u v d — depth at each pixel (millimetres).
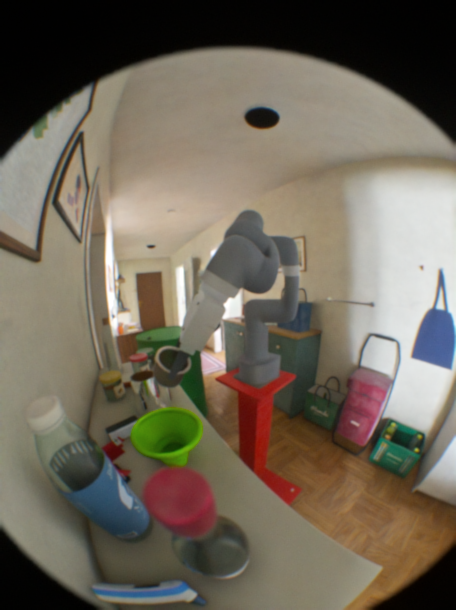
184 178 1331
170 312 6021
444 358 677
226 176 1373
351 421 1151
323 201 1243
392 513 494
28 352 182
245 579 95
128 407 504
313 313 1697
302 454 1246
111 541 118
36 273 208
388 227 863
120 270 4734
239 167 1209
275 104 376
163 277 5572
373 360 1242
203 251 3414
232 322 2201
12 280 123
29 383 169
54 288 318
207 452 358
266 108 414
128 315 2984
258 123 549
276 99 326
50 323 294
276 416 1761
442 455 433
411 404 947
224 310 287
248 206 2078
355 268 1224
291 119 504
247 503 236
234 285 301
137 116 350
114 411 475
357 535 470
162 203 1823
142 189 1366
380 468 900
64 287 399
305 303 1492
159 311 5799
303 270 1660
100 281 1520
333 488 879
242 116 517
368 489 770
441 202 371
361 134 424
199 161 1069
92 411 456
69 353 413
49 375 256
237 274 291
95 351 788
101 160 491
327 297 1526
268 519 201
